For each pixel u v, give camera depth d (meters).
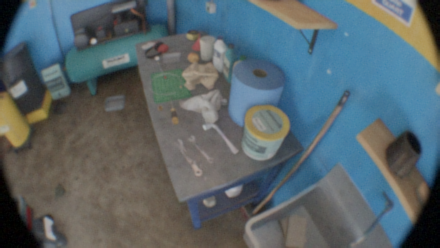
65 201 1.372
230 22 1.329
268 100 0.904
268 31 0.990
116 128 2.063
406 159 0.341
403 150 0.353
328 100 0.753
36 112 1.900
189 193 0.785
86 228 1.250
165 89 1.213
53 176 1.519
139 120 2.169
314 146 0.831
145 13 2.352
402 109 0.432
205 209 1.381
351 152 0.682
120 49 2.191
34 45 1.820
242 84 0.883
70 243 1.093
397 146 0.379
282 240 0.823
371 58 0.508
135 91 2.496
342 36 0.594
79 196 1.450
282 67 0.980
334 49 0.650
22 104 1.722
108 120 2.131
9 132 1.319
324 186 0.819
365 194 0.620
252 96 0.892
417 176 0.359
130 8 2.017
